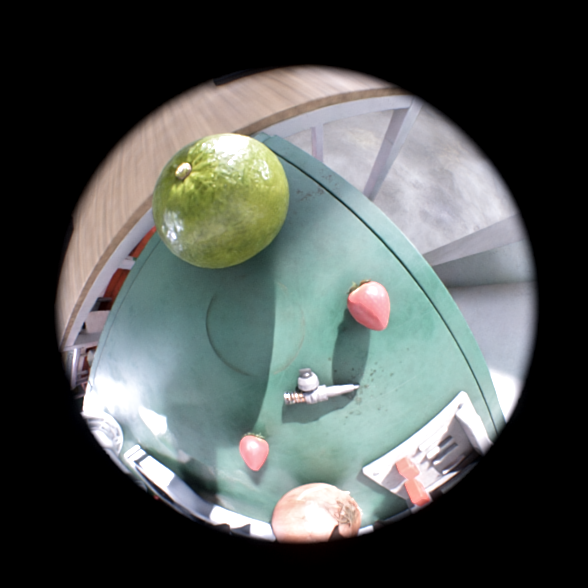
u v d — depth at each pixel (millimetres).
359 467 114
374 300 89
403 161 917
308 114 129
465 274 385
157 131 133
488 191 814
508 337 180
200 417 130
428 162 889
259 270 121
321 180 115
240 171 55
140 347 137
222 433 128
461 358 104
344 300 115
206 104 123
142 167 134
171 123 130
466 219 870
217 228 62
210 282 125
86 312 196
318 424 118
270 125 129
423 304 108
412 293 109
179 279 129
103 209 144
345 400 115
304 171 116
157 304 132
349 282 114
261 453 103
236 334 123
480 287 342
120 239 150
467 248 360
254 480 126
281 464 122
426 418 107
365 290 92
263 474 125
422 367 108
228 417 126
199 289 126
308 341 118
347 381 115
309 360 118
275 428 122
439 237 909
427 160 889
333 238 115
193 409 130
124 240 158
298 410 119
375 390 113
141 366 138
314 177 115
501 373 155
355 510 77
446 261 436
